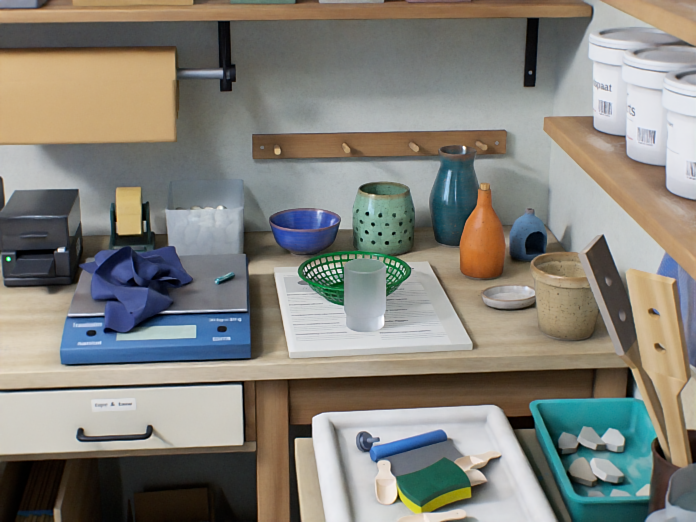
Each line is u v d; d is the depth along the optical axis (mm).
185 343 1937
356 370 1962
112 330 1958
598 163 1531
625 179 1462
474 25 2476
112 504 2769
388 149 2529
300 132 2519
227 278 2126
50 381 1921
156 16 2169
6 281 2249
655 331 1403
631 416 1928
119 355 1929
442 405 2036
